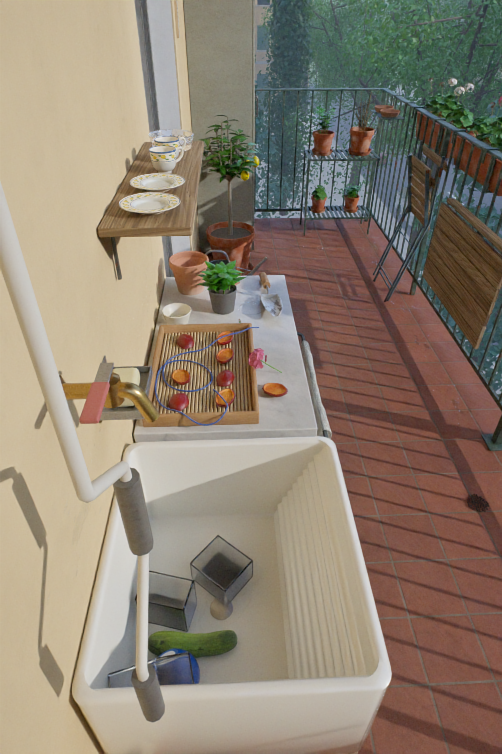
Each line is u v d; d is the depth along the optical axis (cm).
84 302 80.0
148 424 113.9
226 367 131.0
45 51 65.7
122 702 66.8
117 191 105.8
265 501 116.9
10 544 51.8
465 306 241.9
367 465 214.3
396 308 322.4
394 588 169.8
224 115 300.9
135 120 128.7
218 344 140.6
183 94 273.3
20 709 53.1
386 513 194.4
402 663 150.7
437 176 289.2
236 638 94.1
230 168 314.5
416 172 299.3
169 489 112.7
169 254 301.7
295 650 91.2
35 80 62.0
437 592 168.6
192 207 96.2
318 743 80.0
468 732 136.6
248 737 76.7
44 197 64.0
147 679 51.8
